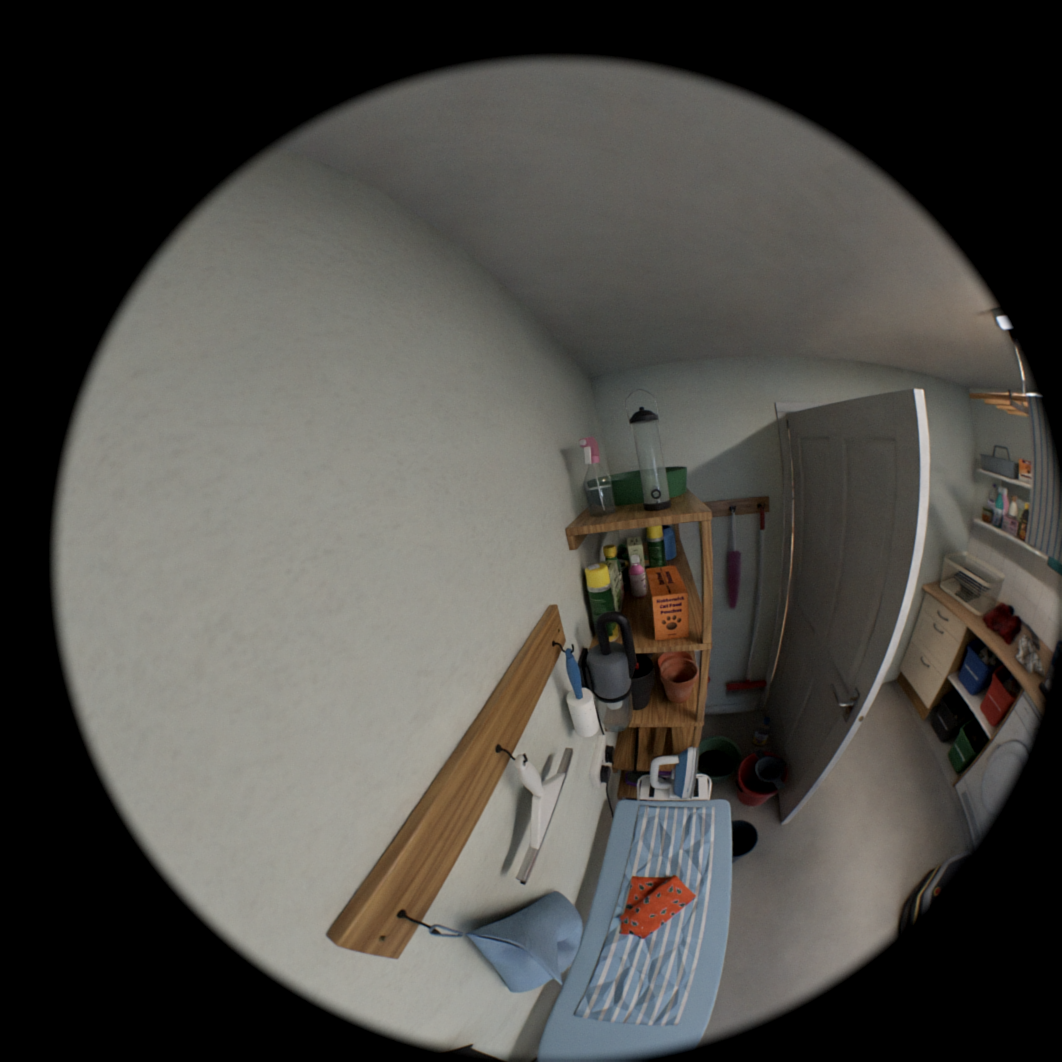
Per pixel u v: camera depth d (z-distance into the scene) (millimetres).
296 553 141
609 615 609
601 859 753
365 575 194
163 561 56
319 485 158
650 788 772
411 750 203
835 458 746
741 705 1746
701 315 664
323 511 162
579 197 215
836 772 980
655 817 660
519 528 454
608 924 358
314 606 150
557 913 239
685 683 807
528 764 298
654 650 717
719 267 392
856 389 876
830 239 163
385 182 105
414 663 229
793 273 335
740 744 1518
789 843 755
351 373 173
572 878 478
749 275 399
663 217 254
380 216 138
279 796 87
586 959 258
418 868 142
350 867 102
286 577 133
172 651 55
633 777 1097
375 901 91
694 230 278
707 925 279
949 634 710
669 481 763
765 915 435
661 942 269
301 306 111
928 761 540
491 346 398
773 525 1315
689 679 894
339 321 149
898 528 448
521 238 305
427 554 262
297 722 120
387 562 216
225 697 80
